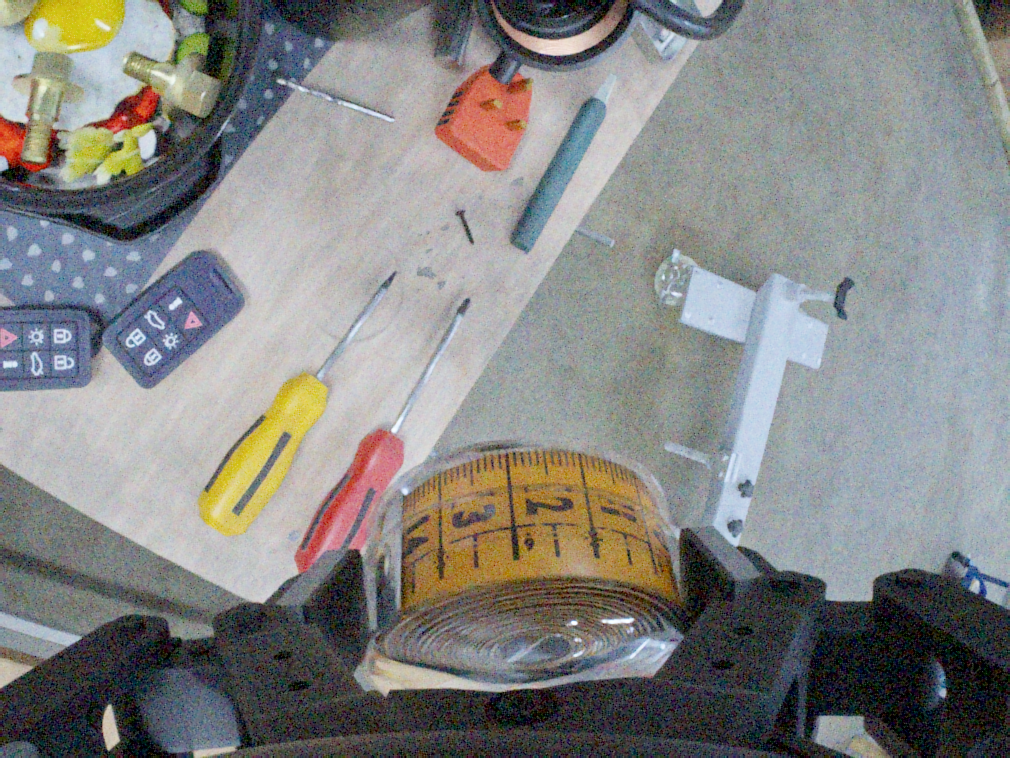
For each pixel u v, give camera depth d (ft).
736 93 5.757
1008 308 10.337
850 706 0.312
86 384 1.160
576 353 5.260
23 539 3.384
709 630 0.258
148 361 1.214
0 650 1.080
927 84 7.691
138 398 1.260
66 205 0.927
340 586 0.433
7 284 1.090
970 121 8.555
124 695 0.313
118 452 1.253
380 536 0.486
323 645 0.270
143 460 1.282
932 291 8.451
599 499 0.426
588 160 1.736
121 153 1.012
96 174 0.987
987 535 11.695
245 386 1.372
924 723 0.293
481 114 1.461
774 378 5.605
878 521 8.636
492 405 4.929
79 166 0.962
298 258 1.386
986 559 11.979
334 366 1.470
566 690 0.268
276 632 0.285
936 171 8.082
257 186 1.315
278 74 1.288
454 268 1.585
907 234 7.827
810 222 6.632
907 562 9.517
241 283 1.333
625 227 5.312
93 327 1.188
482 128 1.469
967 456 10.206
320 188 1.384
